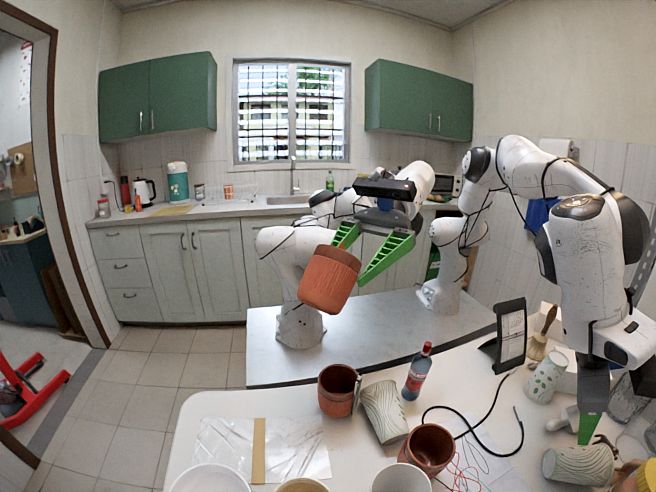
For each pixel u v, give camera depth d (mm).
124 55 1314
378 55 1750
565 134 993
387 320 868
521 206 1447
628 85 511
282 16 1502
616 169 701
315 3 1503
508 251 1598
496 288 1722
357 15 1594
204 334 1585
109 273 1330
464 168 576
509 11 1074
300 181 1984
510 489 190
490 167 511
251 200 1604
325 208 927
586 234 153
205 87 1350
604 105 685
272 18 1494
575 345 171
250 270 1538
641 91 453
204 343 1495
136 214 1362
